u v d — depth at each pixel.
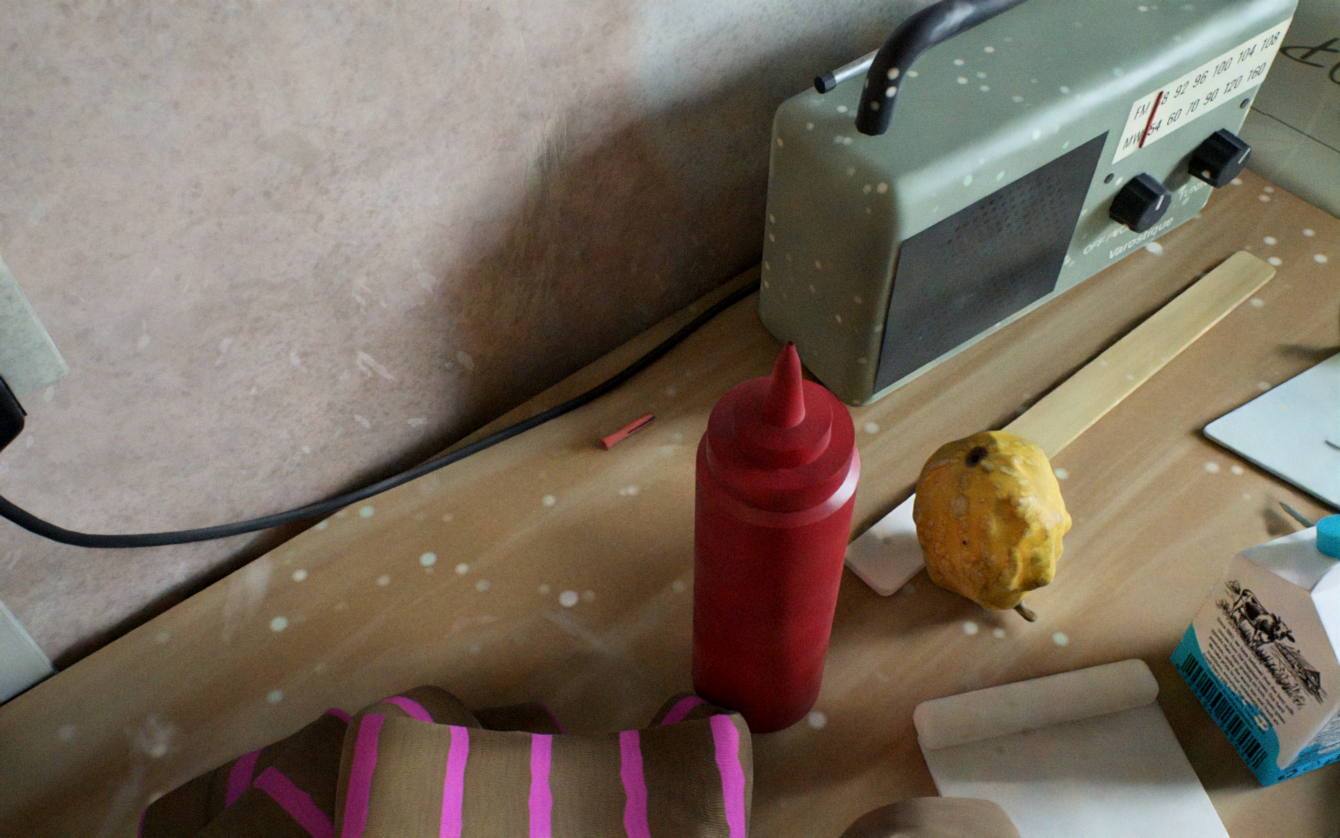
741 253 0.717
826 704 0.536
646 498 0.601
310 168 0.489
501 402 0.658
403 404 0.609
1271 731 0.498
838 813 0.507
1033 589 0.533
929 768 0.517
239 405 0.542
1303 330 0.666
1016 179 0.559
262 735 0.529
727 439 0.408
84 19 0.403
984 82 0.560
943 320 0.606
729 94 0.623
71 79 0.412
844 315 0.583
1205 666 0.525
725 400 0.418
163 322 0.491
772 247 0.608
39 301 0.453
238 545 0.597
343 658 0.550
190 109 0.443
